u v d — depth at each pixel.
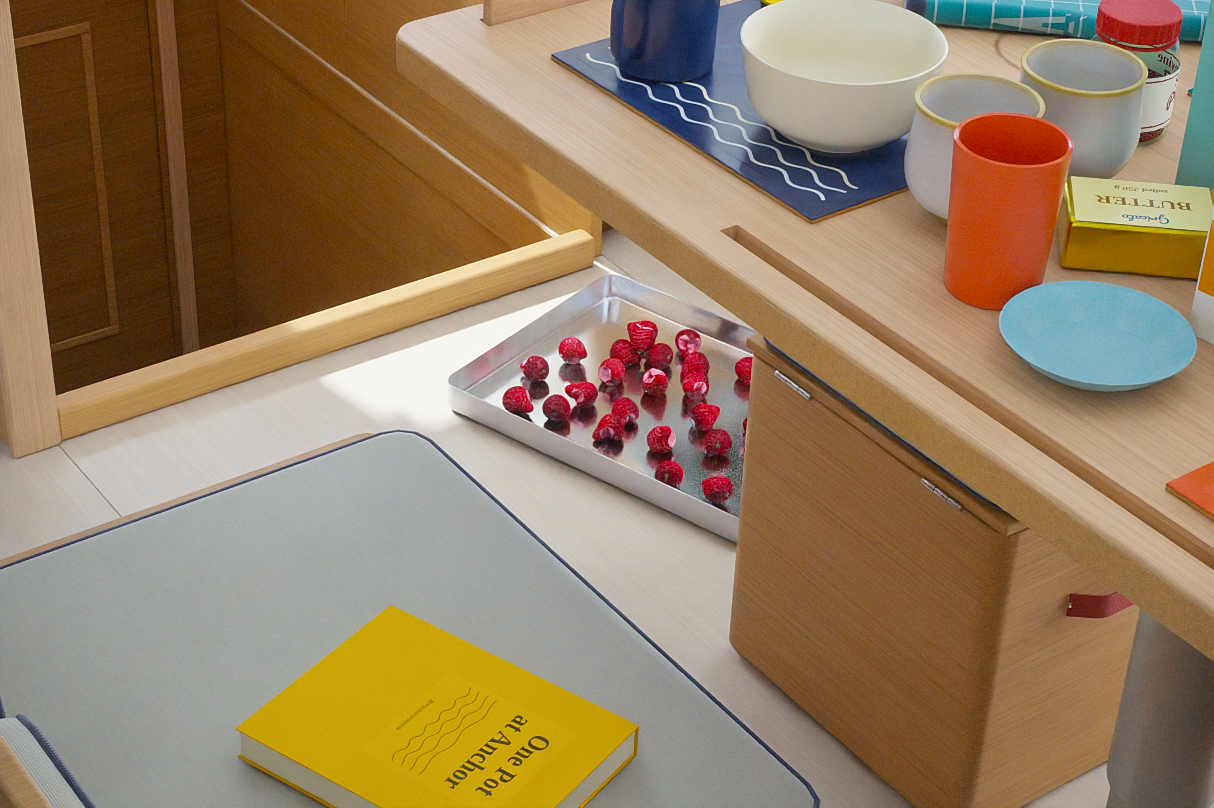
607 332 2.835
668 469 2.545
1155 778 1.784
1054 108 1.530
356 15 3.317
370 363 2.763
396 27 3.229
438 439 2.636
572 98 1.672
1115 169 1.556
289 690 1.570
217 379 2.691
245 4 3.606
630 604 2.398
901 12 1.640
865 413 2.026
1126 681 1.785
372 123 3.362
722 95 1.674
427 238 3.335
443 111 3.190
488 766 1.514
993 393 1.366
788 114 1.569
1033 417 1.347
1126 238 1.472
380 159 3.382
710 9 1.665
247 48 3.648
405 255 3.410
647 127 1.638
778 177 1.571
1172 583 1.222
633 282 2.872
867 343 1.408
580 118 1.646
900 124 1.573
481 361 2.721
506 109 1.654
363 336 2.792
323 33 3.422
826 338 1.413
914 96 1.562
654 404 2.702
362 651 1.607
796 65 1.666
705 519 2.497
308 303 3.753
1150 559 1.237
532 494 2.554
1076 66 1.591
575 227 2.992
